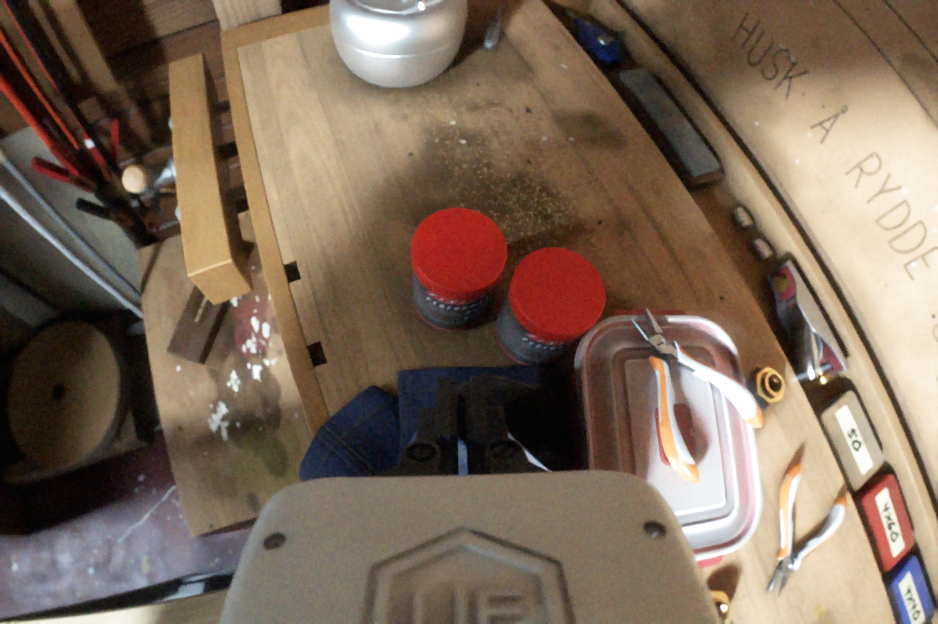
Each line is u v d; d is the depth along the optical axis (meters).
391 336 0.442
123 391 0.994
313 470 0.382
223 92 0.817
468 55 0.609
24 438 0.876
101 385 0.968
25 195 0.717
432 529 0.095
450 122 0.553
